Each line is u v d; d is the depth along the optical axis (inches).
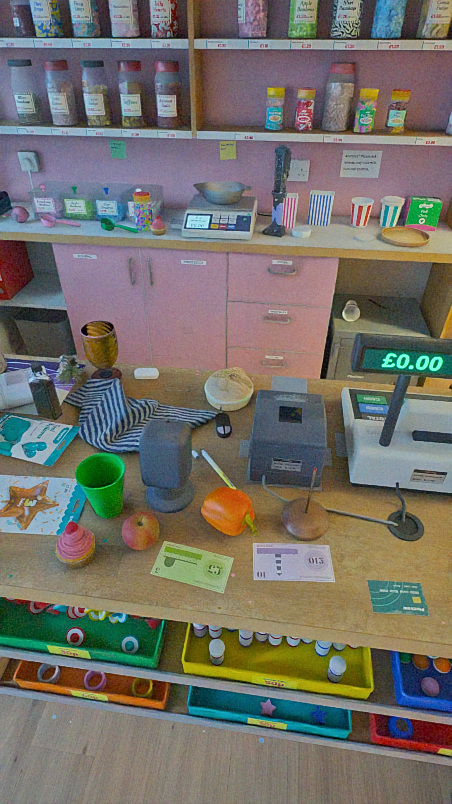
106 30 75.23
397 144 79.65
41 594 29.52
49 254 100.93
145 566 30.55
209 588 29.34
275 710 41.88
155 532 30.71
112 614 37.57
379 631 27.30
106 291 86.99
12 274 93.93
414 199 80.57
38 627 38.63
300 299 82.71
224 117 80.62
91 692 41.32
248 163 84.65
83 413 41.53
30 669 44.52
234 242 77.67
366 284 96.25
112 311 89.53
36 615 39.41
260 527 32.92
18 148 88.41
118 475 33.27
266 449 33.71
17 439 39.17
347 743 39.70
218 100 79.17
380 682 35.57
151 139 84.34
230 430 40.00
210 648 35.15
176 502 33.96
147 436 30.70
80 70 79.16
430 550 31.49
